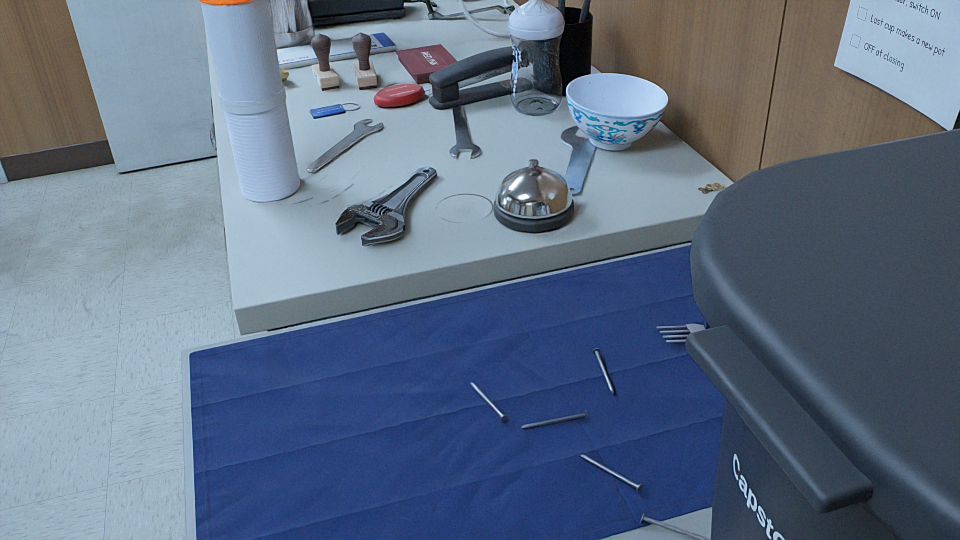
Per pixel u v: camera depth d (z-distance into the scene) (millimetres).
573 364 695
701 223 249
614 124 940
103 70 2821
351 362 708
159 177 3006
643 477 591
